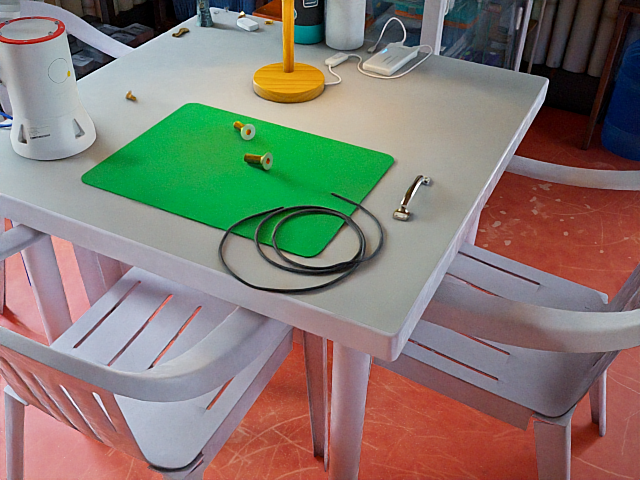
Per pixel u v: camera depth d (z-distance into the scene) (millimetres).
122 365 1330
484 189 1246
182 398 919
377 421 1737
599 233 2355
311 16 1686
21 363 1023
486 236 2331
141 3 3466
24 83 1217
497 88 1558
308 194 1216
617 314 1051
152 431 1217
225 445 1674
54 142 1278
